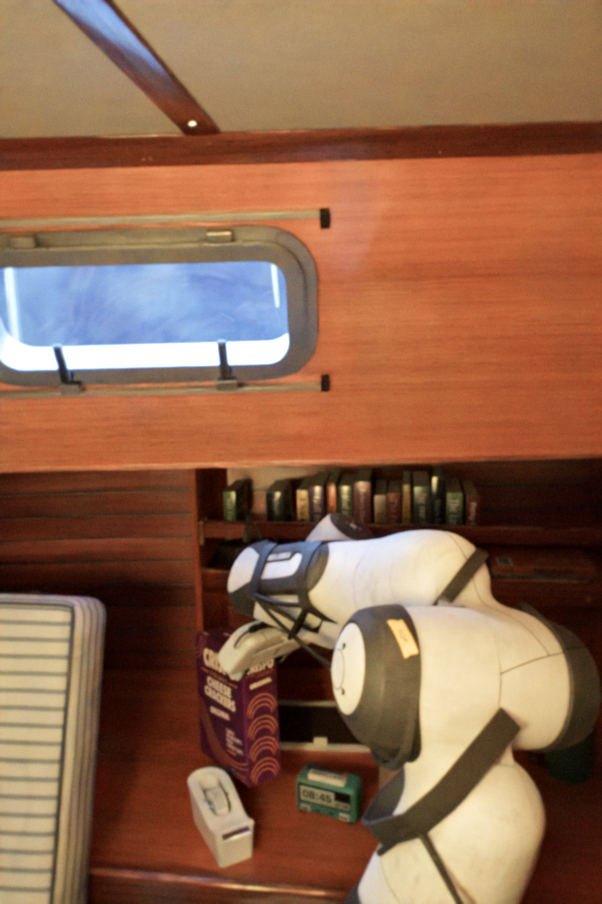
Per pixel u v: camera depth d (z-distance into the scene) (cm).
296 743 139.7
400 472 166.5
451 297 99.1
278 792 127.0
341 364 106.1
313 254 94.8
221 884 102.3
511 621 60.7
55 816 96.1
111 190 89.1
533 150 85.8
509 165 87.4
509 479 165.6
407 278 97.1
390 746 55.2
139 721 150.0
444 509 151.6
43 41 60.0
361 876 108.0
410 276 96.9
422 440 115.8
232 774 132.3
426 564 64.9
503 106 78.4
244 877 108.4
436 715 54.6
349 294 98.6
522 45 63.4
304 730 144.6
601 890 104.2
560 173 88.1
